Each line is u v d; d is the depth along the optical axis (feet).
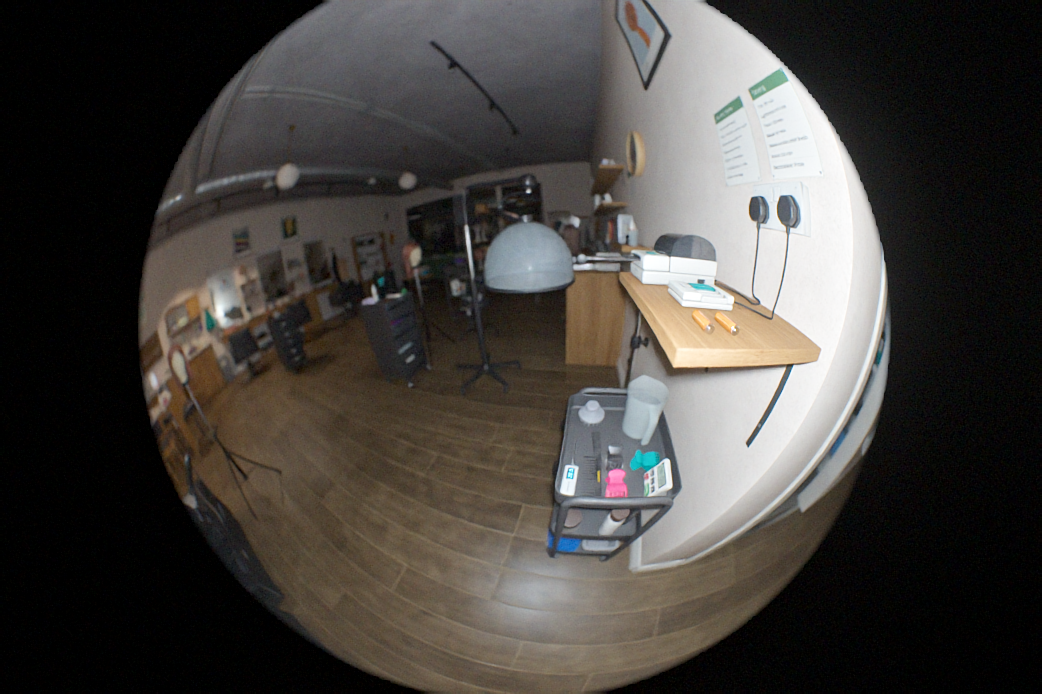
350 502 2.949
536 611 1.405
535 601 1.577
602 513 1.925
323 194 12.441
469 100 6.415
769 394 0.772
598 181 6.511
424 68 3.676
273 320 6.322
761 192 0.642
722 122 0.754
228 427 3.372
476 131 9.774
